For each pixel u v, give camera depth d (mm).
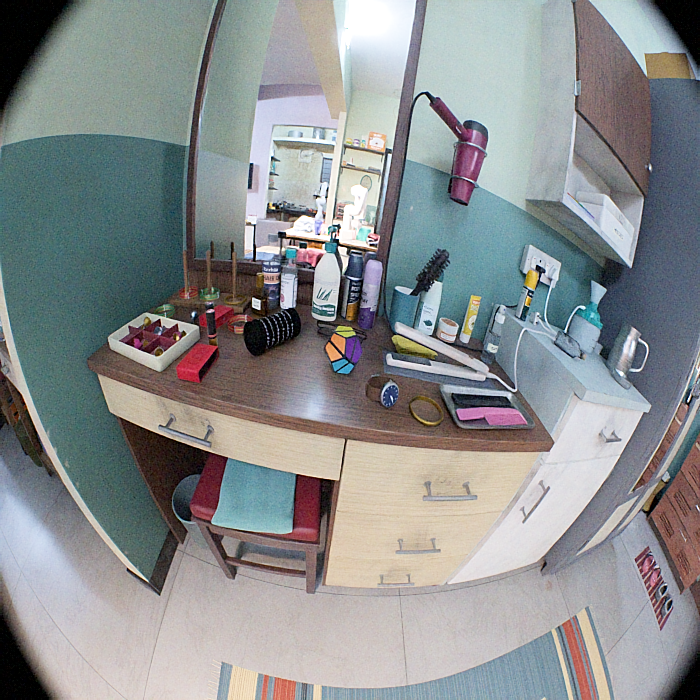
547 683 379
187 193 546
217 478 546
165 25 199
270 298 638
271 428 390
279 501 521
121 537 388
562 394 428
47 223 144
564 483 517
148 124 333
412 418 409
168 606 494
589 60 222
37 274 146
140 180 383
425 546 580
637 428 473
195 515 474
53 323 207
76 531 444
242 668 445
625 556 727
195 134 473
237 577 686
